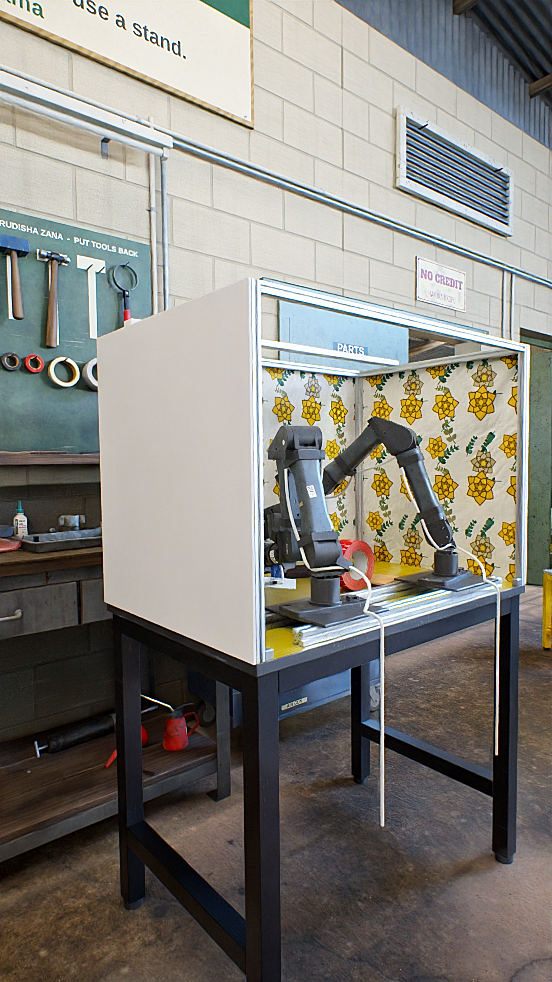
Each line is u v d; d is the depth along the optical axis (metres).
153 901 1.498
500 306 3.982
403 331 3.303
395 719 2.526
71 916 1.452
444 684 2.910
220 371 1.020
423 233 3.395
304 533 1.233
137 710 1.452
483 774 1.667
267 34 2.647
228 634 1.040
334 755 2.225
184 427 1.120
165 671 2.442
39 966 1.309
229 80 2.504
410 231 3.279
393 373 1.897
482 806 1.889
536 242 4.258
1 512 2.009
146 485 1.248
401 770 2.113
